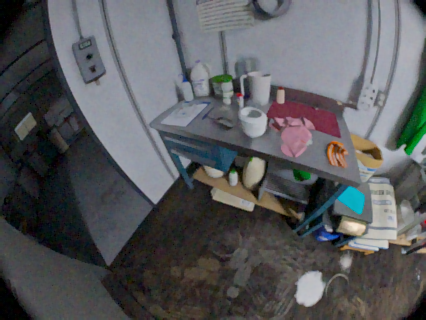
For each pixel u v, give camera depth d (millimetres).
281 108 789
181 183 1551
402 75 239
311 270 744
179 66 1081
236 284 795
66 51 291
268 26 598
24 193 941
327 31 431
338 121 657
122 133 845
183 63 1040
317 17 400
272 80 869
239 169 1430
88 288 382
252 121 530
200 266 928
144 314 533
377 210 555
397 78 283
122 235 1130
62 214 1265
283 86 842
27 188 1126
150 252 1018
